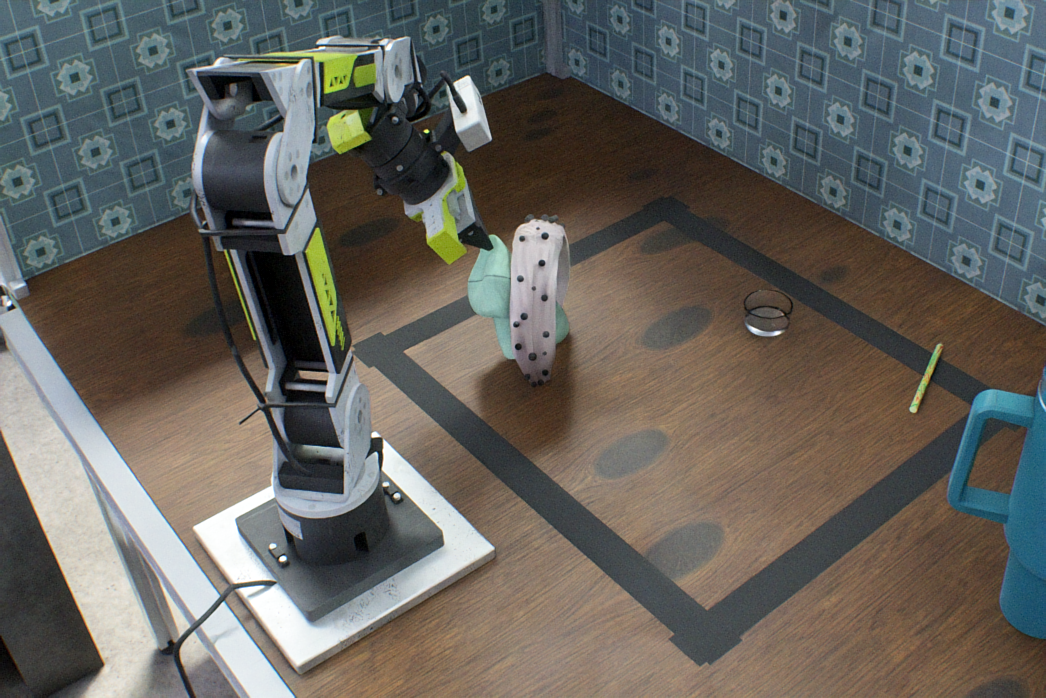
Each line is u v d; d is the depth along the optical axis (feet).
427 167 3.672
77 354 4.414
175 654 3.310
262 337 3.123
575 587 3.457
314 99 2.837
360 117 3.508
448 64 5.754
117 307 4.647
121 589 6.475
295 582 3.377
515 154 5.495
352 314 4.555
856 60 4.569
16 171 4.599
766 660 3.224
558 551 3.570
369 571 3.404
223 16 4.883
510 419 4.049
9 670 6.030
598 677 3.201
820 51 4.699
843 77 4.659
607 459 3.879
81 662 5.946
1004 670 3.155
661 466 3.844
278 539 3.512
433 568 3.471
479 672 3.227
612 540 3.597
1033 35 3.894
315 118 2.854
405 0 5.428
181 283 4.764
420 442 3.972
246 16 4.952
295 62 2.957
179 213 5.174
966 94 4.218
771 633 3.297
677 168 5.344
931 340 4.307
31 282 4.812
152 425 4.080
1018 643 3.224
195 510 3.748
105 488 3.919
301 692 3.186
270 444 3.986
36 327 4.560
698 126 5.490
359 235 4.996
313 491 3.331
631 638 3.303
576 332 4.418
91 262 4.913
